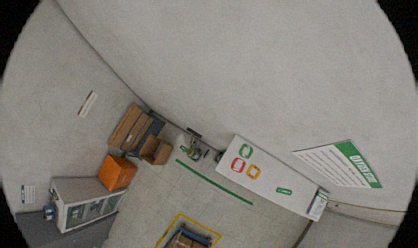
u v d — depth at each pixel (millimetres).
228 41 210
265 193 632
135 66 600
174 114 1265
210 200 1800
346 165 262
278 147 529
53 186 595
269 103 315
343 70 107
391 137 72
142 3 175
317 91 180
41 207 407
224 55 253
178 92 631
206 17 176
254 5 116
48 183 572
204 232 1661
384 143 96
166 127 2086
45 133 506
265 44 172
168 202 1790
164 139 2037
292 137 383
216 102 500
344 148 223
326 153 306
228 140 962
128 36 337
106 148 1459
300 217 1645
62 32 297
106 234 1411
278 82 233
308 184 630
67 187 755
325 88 161
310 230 1421
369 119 113
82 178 1102
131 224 1660
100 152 1366
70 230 609
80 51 554
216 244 1597
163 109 1377
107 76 982
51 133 577
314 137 298
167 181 1874
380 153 116
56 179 671
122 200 1771
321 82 158
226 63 274
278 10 104
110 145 1459
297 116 282
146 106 1914
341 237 732
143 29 274
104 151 1439
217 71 320
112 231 1584
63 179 776
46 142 532
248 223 1685
